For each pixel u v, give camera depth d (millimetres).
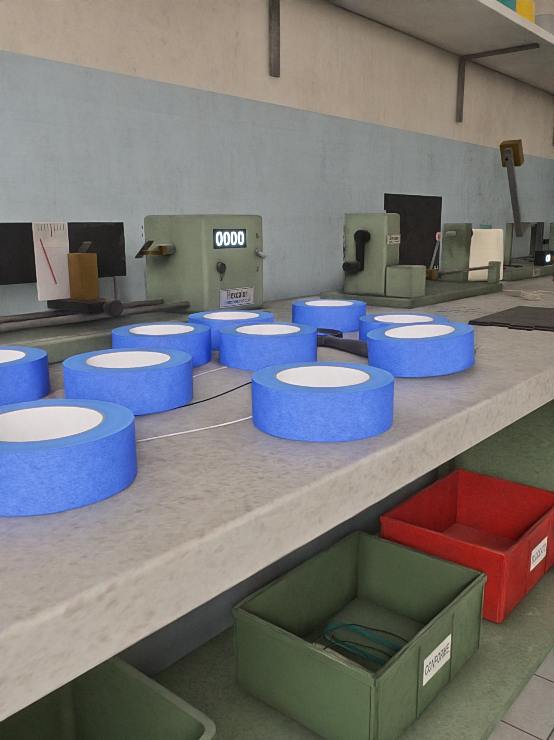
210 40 1210
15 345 758
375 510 1919
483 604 1434
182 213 1218
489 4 1477
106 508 389
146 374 570
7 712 276
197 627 1407
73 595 298
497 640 1375
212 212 1274
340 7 1479
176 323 847
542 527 1547
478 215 2163
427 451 540
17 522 371
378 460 482
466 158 2043
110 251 990
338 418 499
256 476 437
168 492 411
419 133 1811
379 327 838
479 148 2101
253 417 547
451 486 1832
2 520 374
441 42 1768
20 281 889
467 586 1327
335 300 1089
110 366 651
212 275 975
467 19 1568
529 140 2397
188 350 760
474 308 1283
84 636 301
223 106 1257
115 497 404
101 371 568
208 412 585
